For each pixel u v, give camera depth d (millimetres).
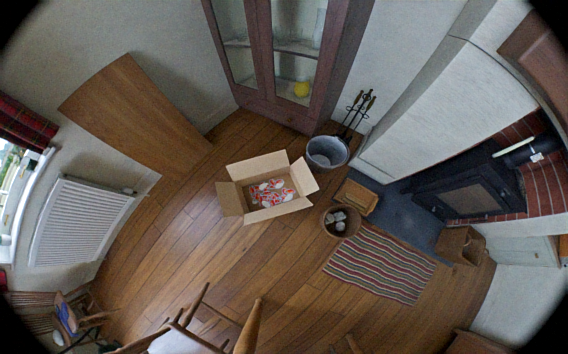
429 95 328
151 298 583
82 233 429
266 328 561
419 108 395
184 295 637
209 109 1042
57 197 268
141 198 909
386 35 411
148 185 923
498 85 126
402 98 595
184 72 650
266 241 831
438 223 813
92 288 476
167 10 276
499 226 372
